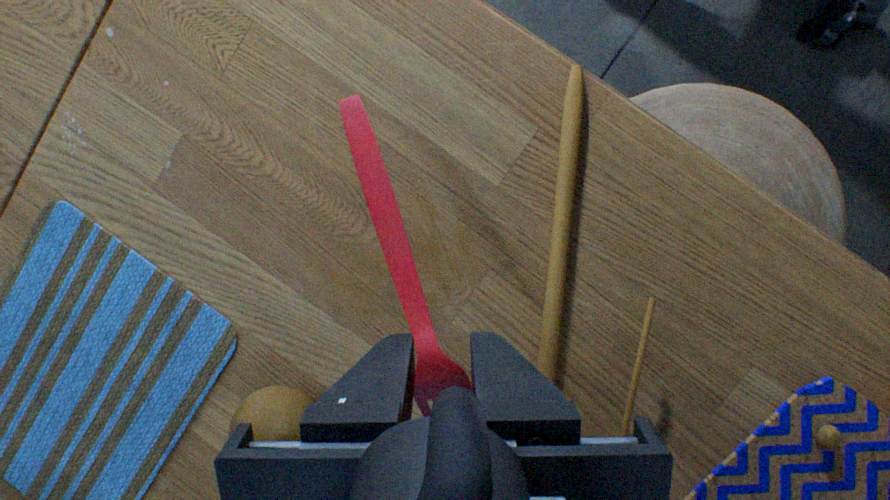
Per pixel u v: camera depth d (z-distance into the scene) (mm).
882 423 315
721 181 316
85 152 366
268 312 362
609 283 331
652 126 318
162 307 369
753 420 329
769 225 316
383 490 139
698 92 543
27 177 374
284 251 356
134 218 367
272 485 175
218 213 359
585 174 326
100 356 380
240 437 183
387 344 251
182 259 366
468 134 332
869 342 316
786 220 314
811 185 539
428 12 327
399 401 191
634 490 170
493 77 326
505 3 1077
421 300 263
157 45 351
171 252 366
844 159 1030
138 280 369
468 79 328
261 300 362
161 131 357
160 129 357
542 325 334
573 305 336
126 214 367
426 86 332
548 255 334
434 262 344
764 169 544
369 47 334
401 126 337
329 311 356
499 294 341
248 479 175
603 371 338
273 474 174
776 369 324
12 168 374
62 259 375
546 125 326
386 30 331
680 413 335
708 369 330
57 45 360
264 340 365
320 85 340
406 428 162
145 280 368
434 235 342
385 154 340
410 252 271
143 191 364
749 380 327
